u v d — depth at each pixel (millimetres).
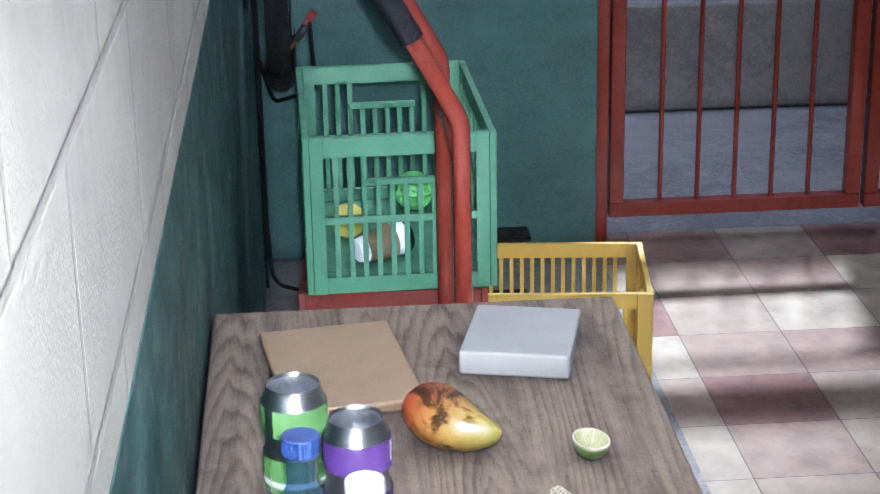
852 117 4896
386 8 2363
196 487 1846
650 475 1852
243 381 2092
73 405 1013
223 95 2863
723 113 6156
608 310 2278
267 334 2188
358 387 2037
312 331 2194
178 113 1893
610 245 4135
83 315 1071
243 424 1983
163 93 1714
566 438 1936
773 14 6093
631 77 6130
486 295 3115
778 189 5369
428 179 3045
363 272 3179
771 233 5004
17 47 872
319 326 2245
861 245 4901
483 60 4730
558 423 1971
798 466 3676
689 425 3865
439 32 4695
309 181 3025
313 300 3110
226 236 2768
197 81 2229
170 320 1683
